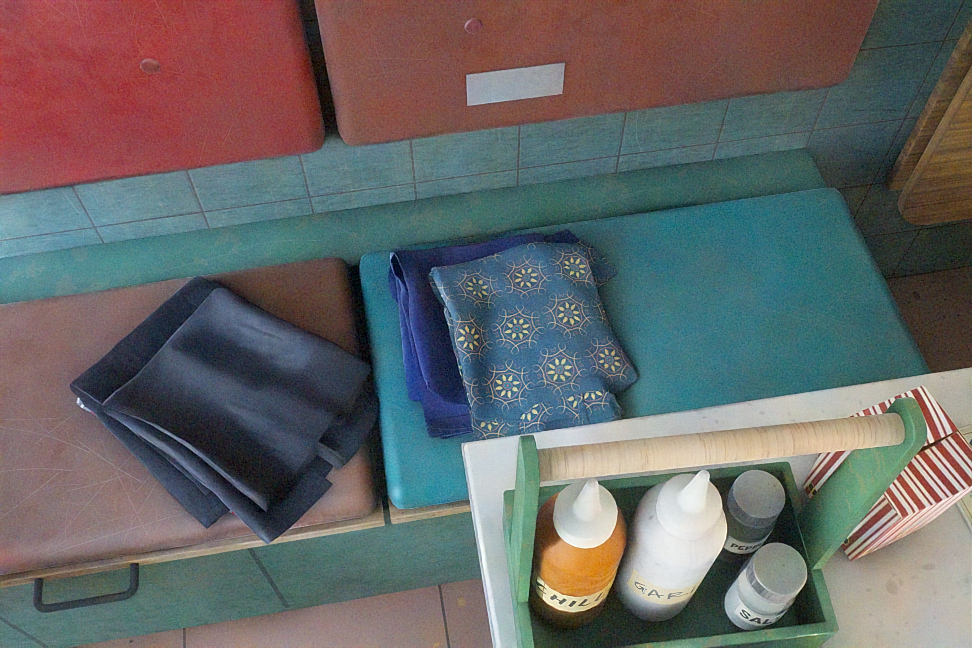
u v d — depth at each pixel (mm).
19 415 1106
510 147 1301
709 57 1148
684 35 1111
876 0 1120
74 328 1174
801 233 1256
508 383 1108
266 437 1066
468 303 1132
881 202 1572
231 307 1128
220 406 1082
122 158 1115
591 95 1168
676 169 1383
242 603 1309
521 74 1116
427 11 1017
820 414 794
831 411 796
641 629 688
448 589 1461
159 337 1128
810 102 1331
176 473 1041
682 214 1274
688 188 1363
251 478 1030
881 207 1585
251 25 991
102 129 1072
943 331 1722
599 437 783
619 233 1256
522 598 640
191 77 1034
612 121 1293
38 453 1079
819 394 805
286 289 1206
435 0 1007
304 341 1114
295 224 1327
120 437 1059
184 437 1027
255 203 1303
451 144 1275
